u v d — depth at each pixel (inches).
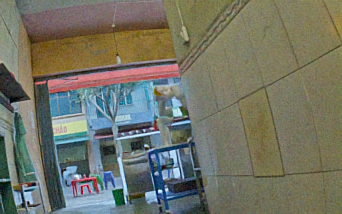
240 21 48.46
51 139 181.85
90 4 157.49
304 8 31.67
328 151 31.91
